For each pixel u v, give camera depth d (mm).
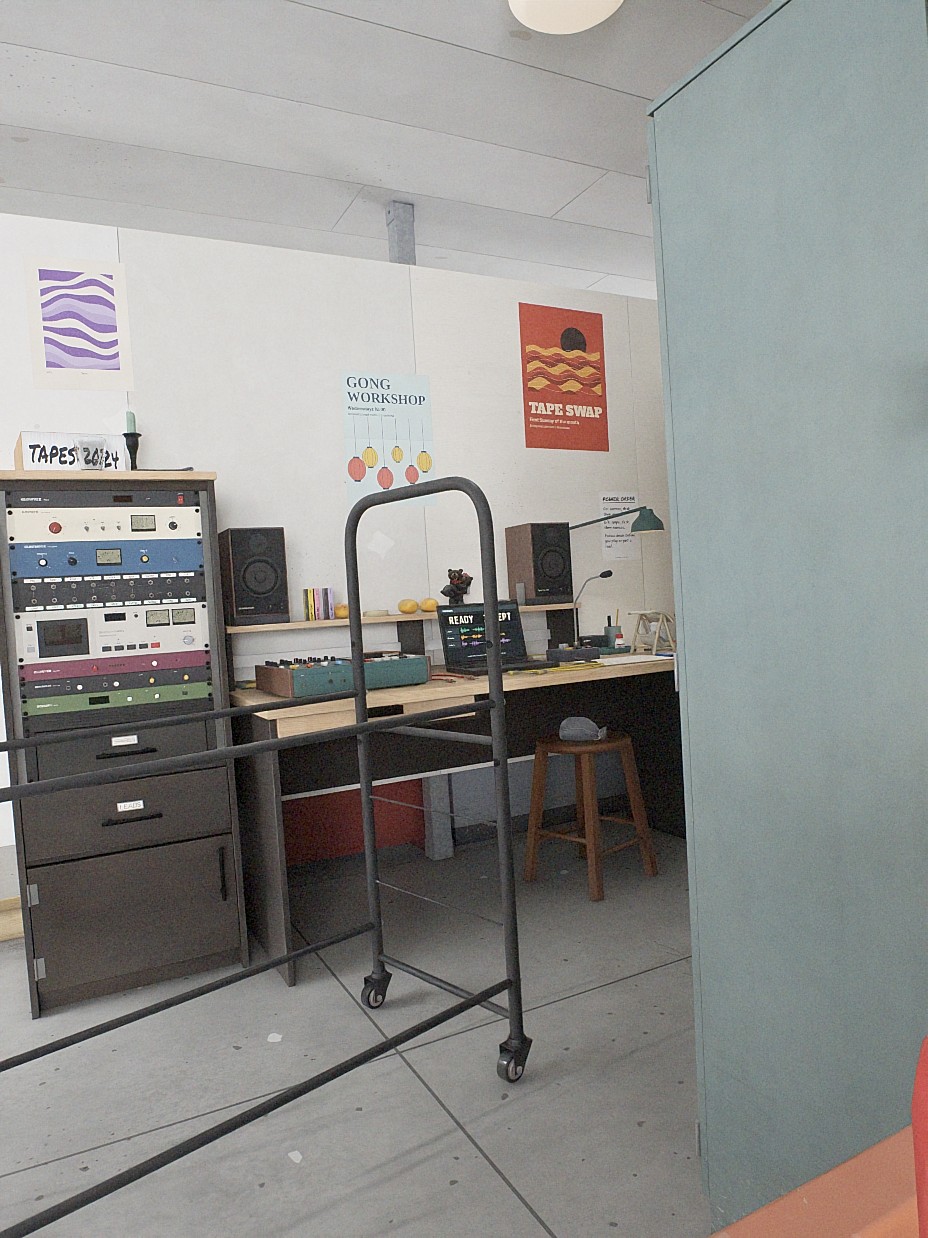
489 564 1678
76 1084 1780
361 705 2038
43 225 2562
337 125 2603
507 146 2792
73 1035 1569
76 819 2135
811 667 1016
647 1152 1462
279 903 2220
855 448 939
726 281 1093
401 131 2661
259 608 2648
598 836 2711
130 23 2073
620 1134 1517
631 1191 1367
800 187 977
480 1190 1392
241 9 2054
